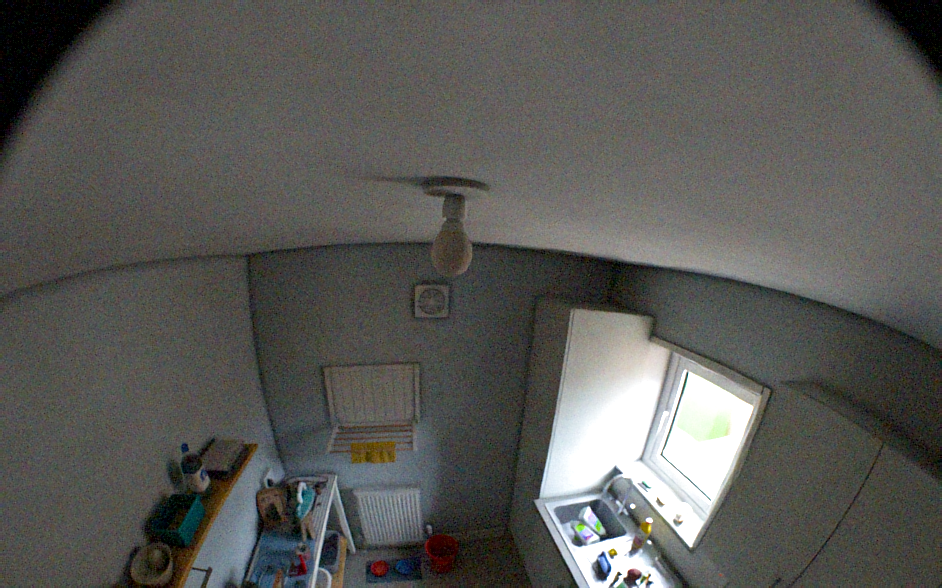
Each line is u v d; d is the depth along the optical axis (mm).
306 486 1952
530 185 369
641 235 639
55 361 263
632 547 1648
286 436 1946
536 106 152
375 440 2130
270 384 1775
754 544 766
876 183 64
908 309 219
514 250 1824
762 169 143
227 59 51
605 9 52
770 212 221
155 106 51
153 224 269
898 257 118
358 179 335
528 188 387
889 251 123
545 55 93
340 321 1748
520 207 534
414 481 2351
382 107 151
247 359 1549
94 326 412
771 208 209
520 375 2192
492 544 2730
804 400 632
